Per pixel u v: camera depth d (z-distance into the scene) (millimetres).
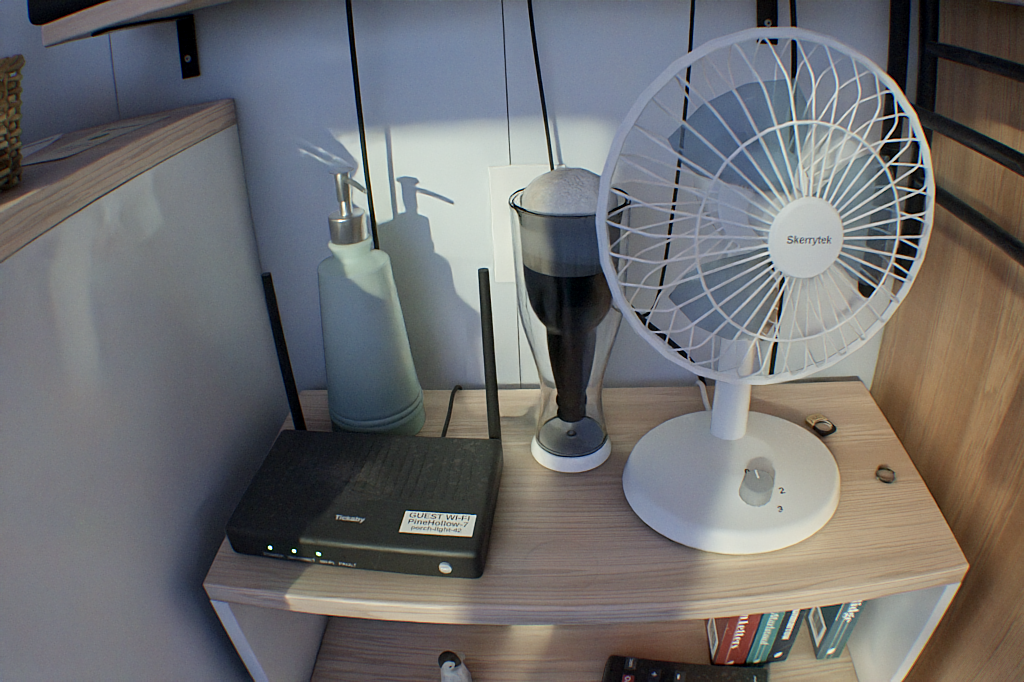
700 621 664
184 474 499
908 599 486
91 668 336
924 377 563
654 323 674
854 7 503
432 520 475
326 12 541
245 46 557
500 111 581
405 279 666
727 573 450
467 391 683
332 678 618
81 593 343
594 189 459
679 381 704
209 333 554
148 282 453
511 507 530
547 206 459
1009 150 313
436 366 712
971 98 434
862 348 672
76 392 363
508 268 649
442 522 473
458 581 463
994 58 344
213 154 549
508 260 645
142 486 435
